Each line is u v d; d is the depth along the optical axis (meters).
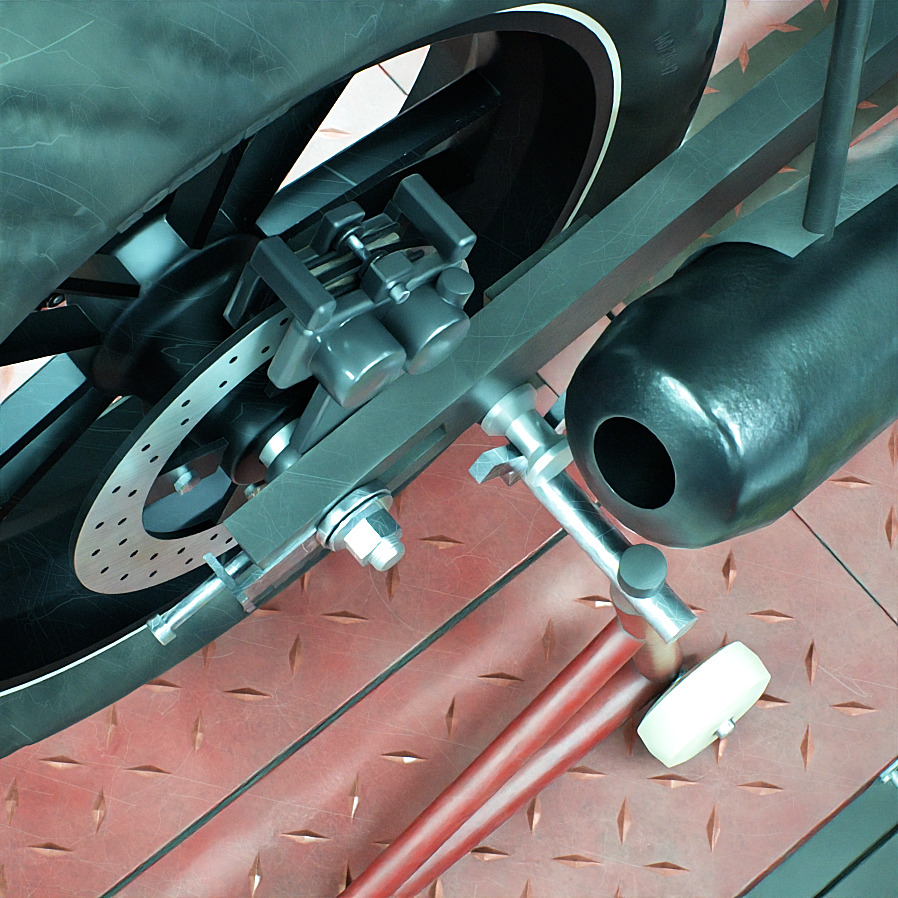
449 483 1.381
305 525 0.992
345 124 1.463
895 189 1.025
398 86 1.474
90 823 1.313
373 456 0.996
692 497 0.937
